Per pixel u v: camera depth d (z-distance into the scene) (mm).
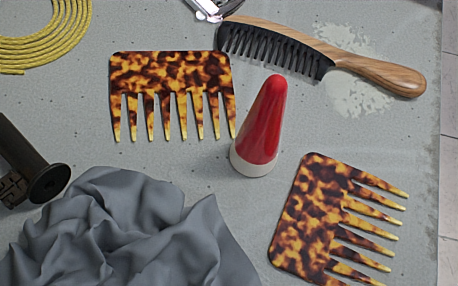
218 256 402
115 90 489
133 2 547
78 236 402
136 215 435
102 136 471
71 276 393
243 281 411
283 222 447
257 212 454
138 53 512
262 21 541
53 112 477
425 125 515
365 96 522
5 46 500
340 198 463
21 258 396
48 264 386
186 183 459
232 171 469
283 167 477
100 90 493
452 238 1410
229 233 431
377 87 529
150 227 431
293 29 541
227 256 427
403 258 449
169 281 407
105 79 499
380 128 508
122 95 493
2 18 519
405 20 577
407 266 446
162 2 551
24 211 432
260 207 456
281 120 414
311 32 554
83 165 456
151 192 432
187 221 398
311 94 518
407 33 569
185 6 552
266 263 434
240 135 441
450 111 1605
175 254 408
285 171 475
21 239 421
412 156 497
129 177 437
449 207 1452
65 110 479
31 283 378
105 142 469
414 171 490
